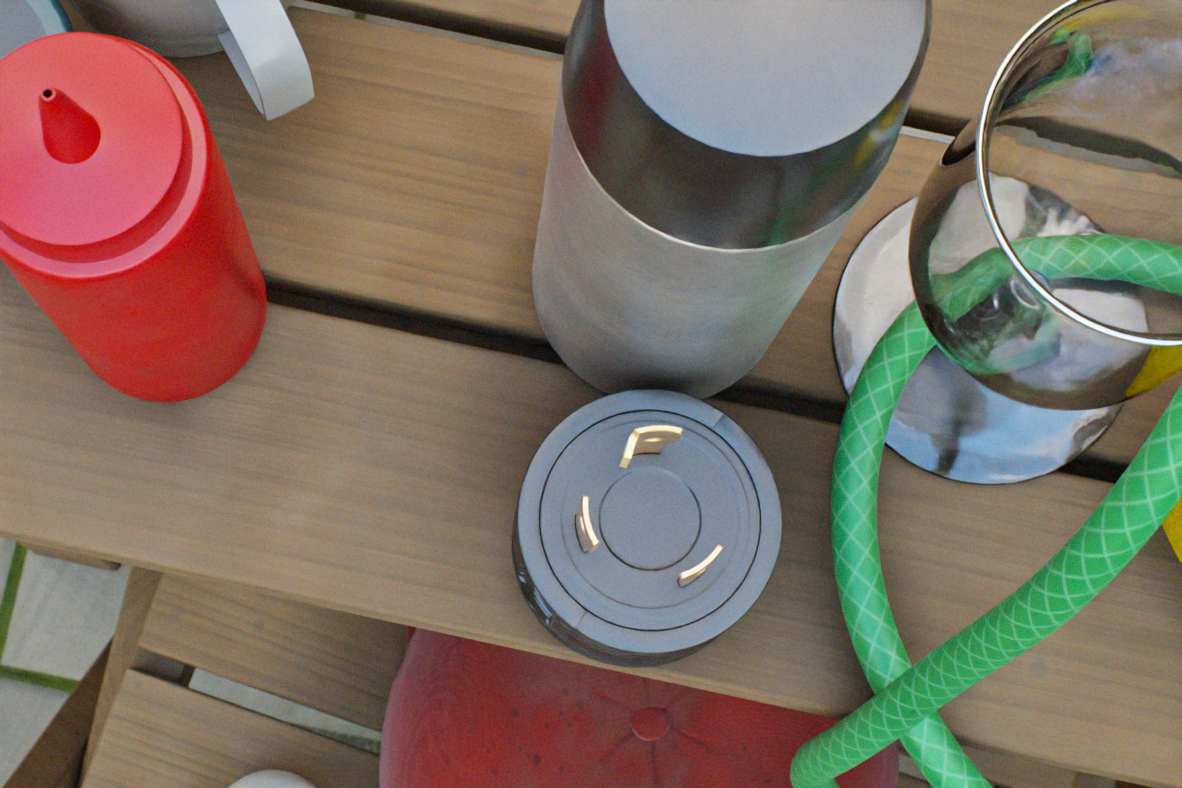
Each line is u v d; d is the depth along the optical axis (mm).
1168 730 702
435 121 730
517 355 739
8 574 1442
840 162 487
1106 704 703
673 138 480
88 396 716
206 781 978
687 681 705
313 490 712
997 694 703
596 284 605
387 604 707
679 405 663
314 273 723
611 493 659
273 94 671
